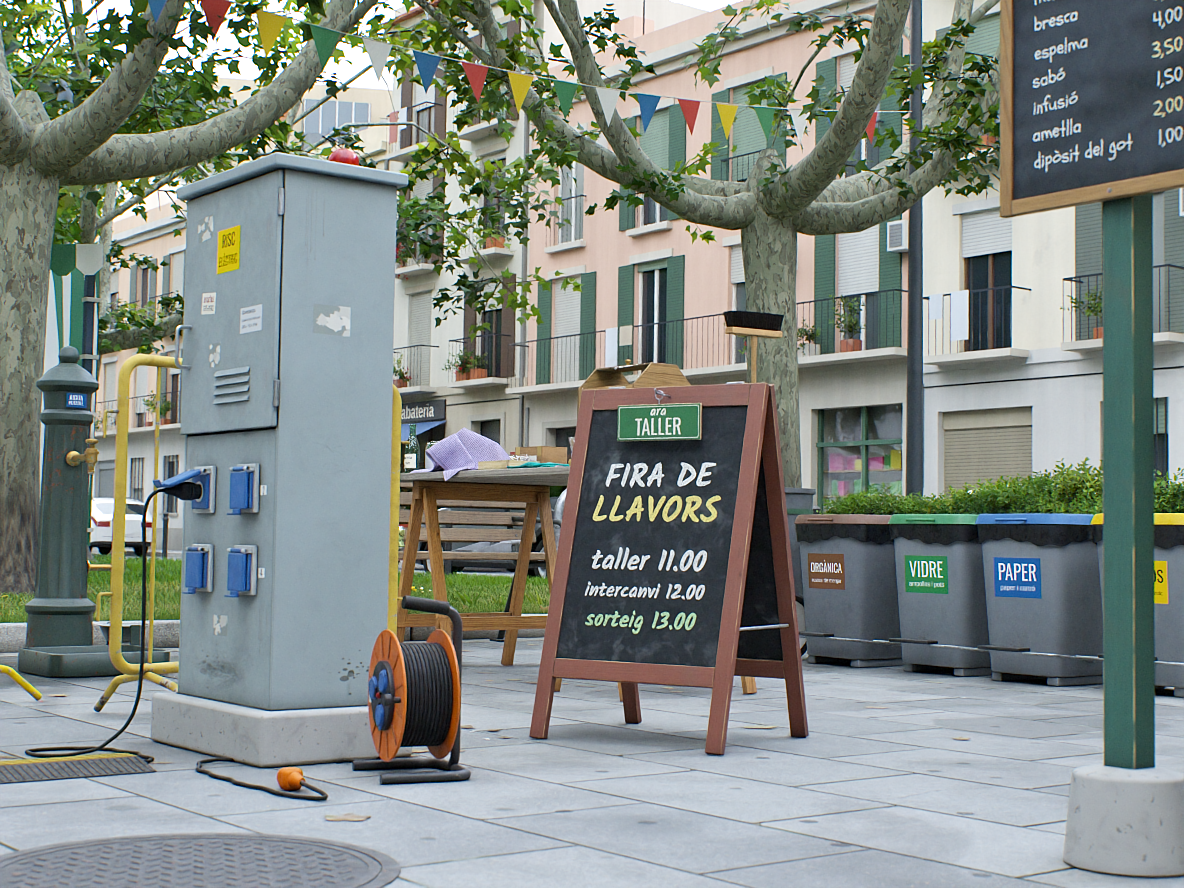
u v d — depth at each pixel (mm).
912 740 4477
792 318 12485
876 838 2975
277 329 3859
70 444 6521
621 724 4758
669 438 4393
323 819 3087
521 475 5803
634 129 12790
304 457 3886
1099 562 6137
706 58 17646
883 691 5958
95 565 6631
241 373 3974
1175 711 5392
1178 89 2705
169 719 4117
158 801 3274
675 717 4972
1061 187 2874
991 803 3401
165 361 4747
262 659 3856
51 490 6498
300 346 3890
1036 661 6320
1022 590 6370
